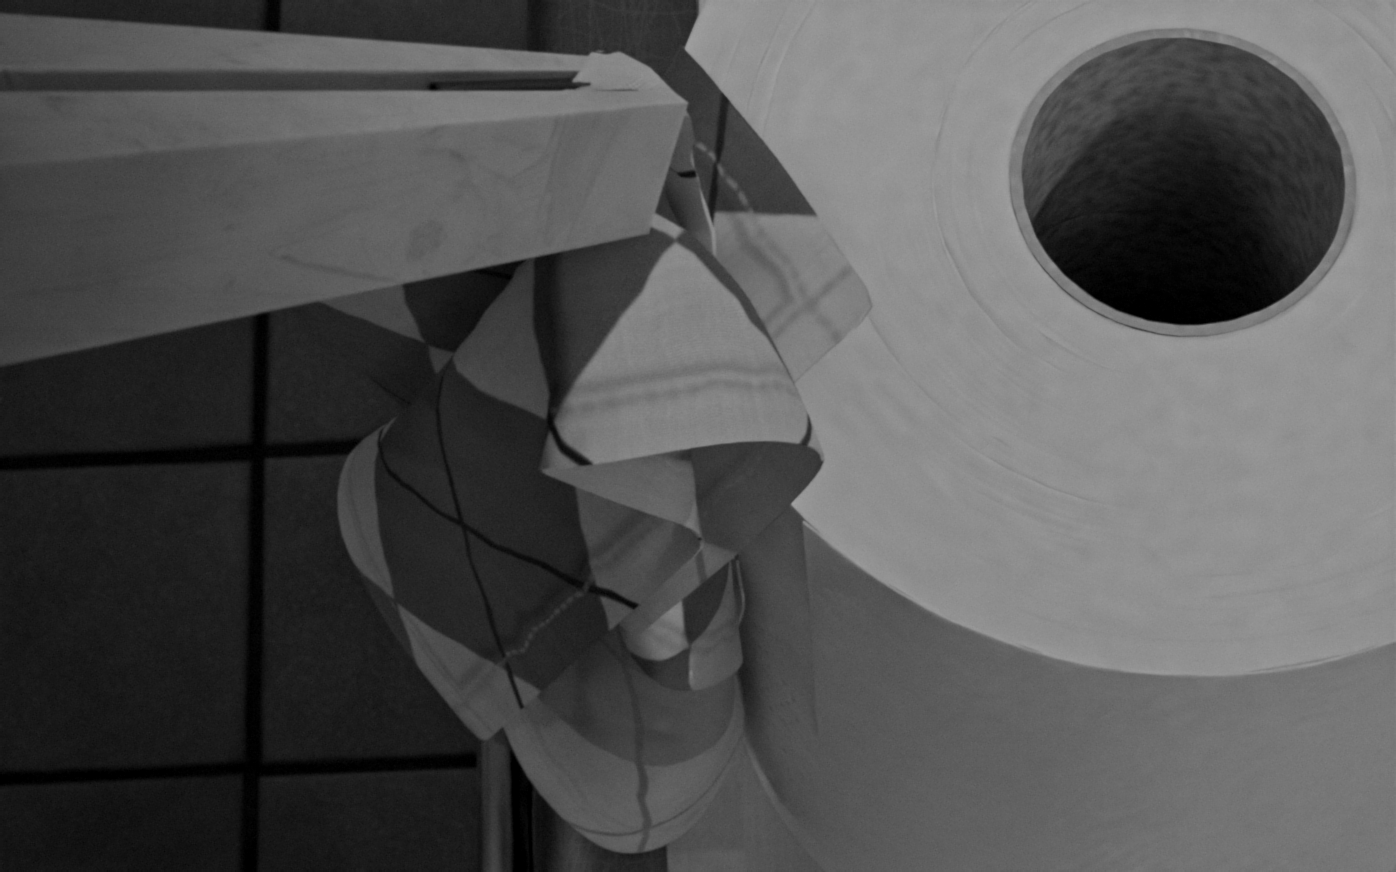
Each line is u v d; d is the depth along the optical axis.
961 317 0.469
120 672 1.531
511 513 0.481
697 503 0.454
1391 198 0.478
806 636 0.507
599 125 0.392
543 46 0.721
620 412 0.405
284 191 0.357
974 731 0.492
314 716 1.524
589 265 0.406
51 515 1.563
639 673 0.515
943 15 0.489
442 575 0.510
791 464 0.436
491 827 0.712
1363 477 0.460
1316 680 0.456
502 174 0.383
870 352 0.466
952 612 0.451
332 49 0.380
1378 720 0.489
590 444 0.405
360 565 0.539
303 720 1.524
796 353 0.458
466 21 1.676
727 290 0.415
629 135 0.397
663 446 0.406
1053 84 0.484
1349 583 0.454
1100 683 0.454
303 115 0.360
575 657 0.493
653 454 0.406
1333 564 0.455
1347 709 0.476
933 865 0.575
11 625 1.540
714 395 0.410
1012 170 0.479
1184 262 0.559
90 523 1.561
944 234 0.474
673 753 0.537
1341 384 0.466
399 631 0.537
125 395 1.588
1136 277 0.567
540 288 0.444
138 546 1.557
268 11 1.678
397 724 1.524
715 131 0.474
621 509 0.462
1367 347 0.468
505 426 0.469
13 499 1.566
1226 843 0.534
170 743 1.518
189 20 1.674
